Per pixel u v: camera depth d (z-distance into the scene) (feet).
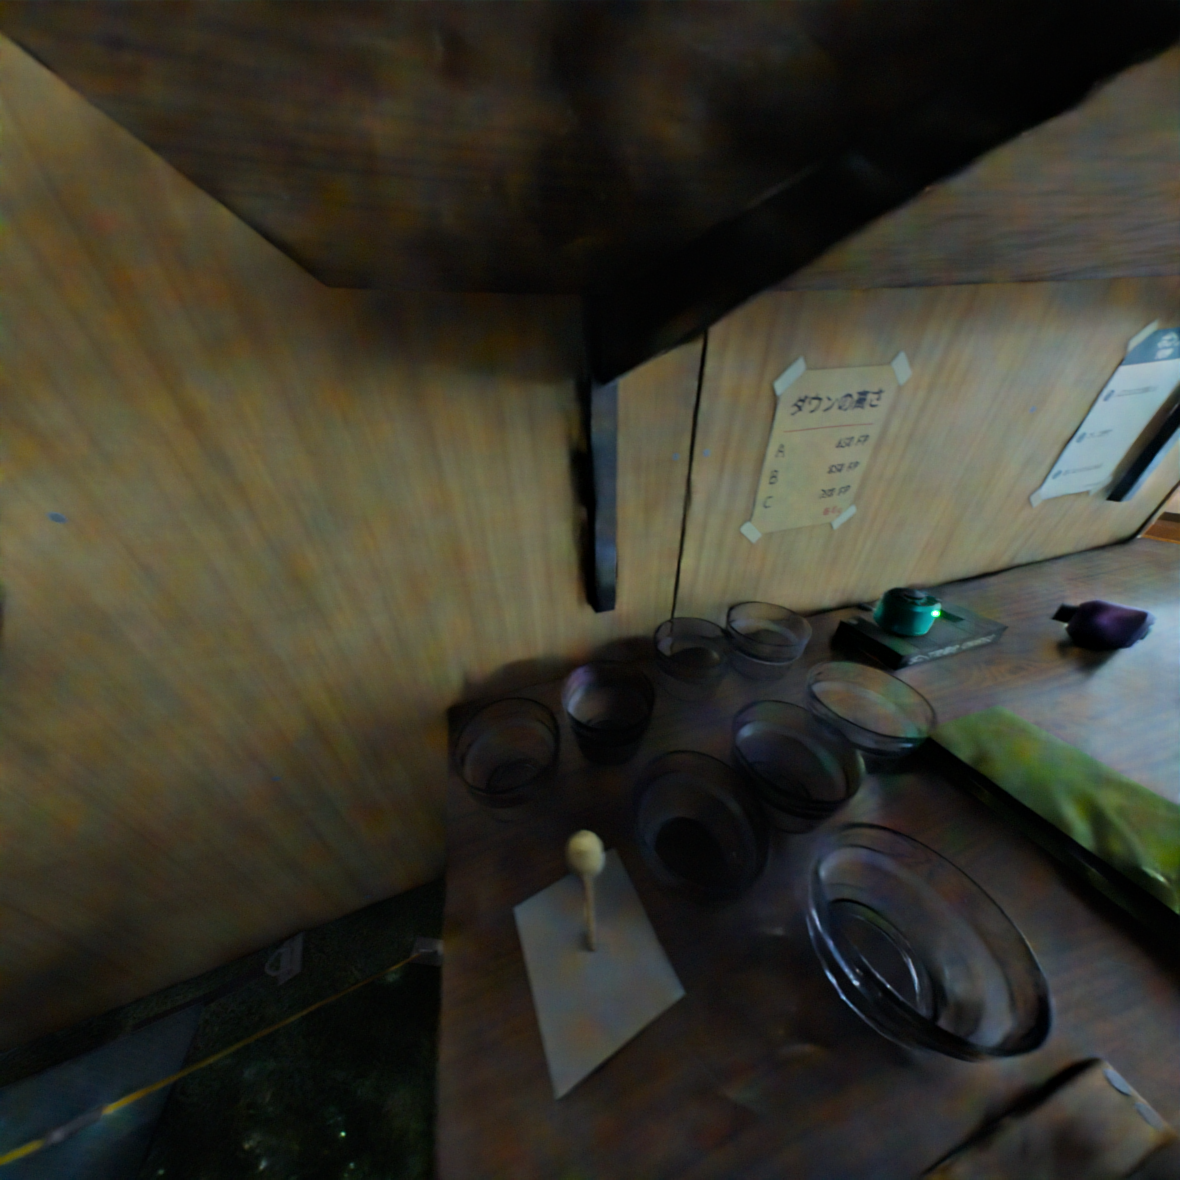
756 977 0.762
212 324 0.755
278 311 0.772
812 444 1.330
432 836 1.762
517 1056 0.690
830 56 0.248
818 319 1.125
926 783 1.089
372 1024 1.517
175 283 0.718
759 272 0.449
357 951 1.701
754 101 0.282
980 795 1.036
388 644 1.205
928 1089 0.653
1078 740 1.200
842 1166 0.596
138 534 0.879
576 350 0.963
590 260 0.612
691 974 0.767
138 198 0.665
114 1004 1.623
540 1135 0.624
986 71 0.261
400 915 1.799
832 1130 0.621
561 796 1.082
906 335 1.243
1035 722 1.259
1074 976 0.763
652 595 1.456
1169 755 1.152
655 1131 0.623
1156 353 1.638
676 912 0.849
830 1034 0.701
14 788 1.075
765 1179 0.588
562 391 0.998
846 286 0.992
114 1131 1.197
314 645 1.131
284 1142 1.312
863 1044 0.692
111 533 0.865
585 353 0.943
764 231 0.434
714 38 0.228
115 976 1.547
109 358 0.739
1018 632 1.655
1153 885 0.800
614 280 0.745
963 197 0.491
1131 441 1.895
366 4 0.199
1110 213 0.614
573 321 0.931
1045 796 0.952
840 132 0.328
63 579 0.881
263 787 1.328
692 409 1.136
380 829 1.625
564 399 1.009
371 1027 1.511
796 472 1.369
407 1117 1.336
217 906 1.538
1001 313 1.315
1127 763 1.133
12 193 0.630
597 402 0.978
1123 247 0.859
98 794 1.157
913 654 1.448
